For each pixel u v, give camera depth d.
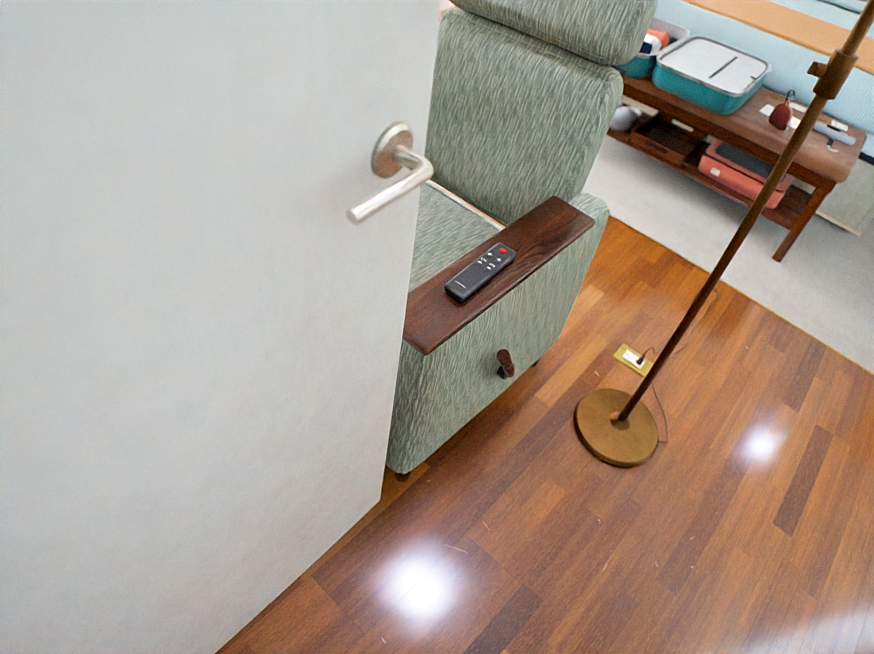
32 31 0.282
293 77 0.444
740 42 2.052
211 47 0.373
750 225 0.958
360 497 1.228
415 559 1.275
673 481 1.396
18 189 0.327
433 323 0.938
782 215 1.971
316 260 0.611
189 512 0.706
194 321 0.519
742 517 1.320
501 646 1.140
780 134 1.767
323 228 0.589
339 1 0.431
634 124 2.377
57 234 0.365
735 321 1.784
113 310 0.439
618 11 1.018
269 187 0.496
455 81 1.369
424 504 1.369
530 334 1.303
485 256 1.025
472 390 1.233
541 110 1.232
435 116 1.464
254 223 0.507
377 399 0.970
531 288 1.110
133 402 0.515
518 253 1.058
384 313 0.806
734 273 1.945
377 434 1.073
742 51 1.999
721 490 1.373
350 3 0.441
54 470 0.482
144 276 0.445
